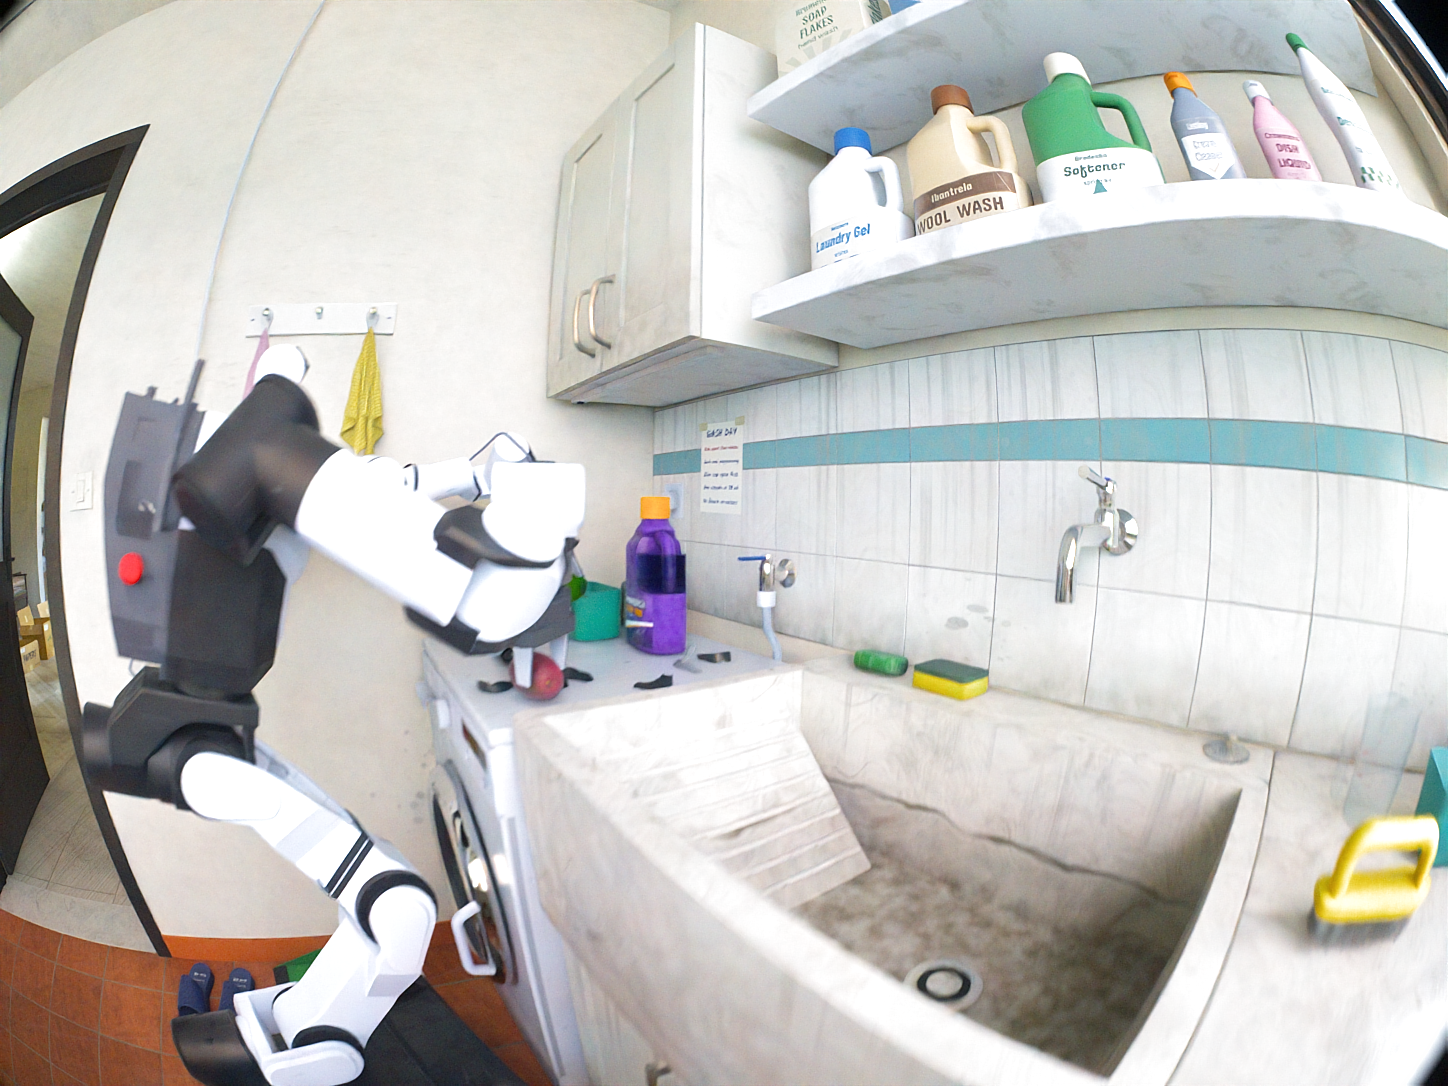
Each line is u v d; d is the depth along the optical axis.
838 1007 0.246
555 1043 0.776
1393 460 0.253
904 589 0.907
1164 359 0.528
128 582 0.396
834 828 0.776
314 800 0.621
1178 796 0.431
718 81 0.800
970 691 0.737
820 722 0.886
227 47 0.634
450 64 1.062
